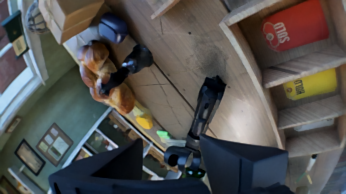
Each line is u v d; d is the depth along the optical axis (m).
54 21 0.155
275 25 0.121
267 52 0.150
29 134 1.098
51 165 1.232
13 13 0.237
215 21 0.160
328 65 0.088
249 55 0.138
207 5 0.149
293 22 0.107
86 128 1.777
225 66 0.200
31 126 1.149
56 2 0.125
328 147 0.141
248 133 0.279
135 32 0.224
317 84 0.131
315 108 0.144
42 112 1.321
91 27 0.257
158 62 0.252
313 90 0.140
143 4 0.179
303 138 0.195
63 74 1.627
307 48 0.117
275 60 0.151
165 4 0.148
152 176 2.125
